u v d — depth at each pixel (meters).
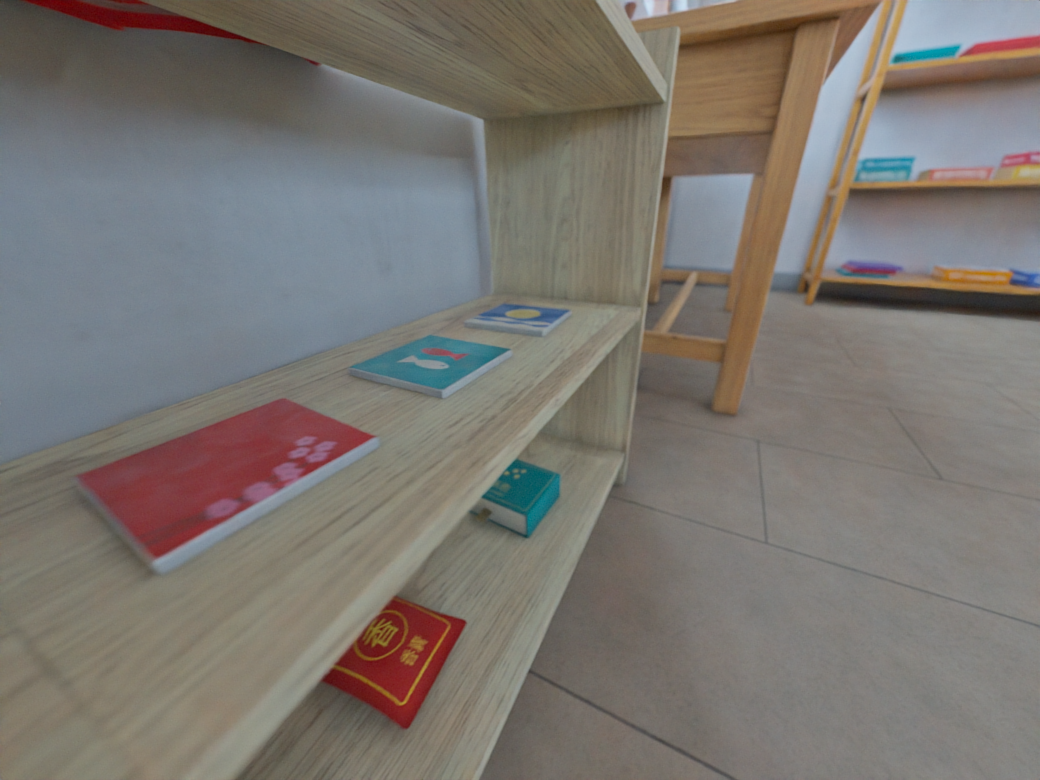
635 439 0.799
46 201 0.219
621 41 0.270
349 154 0.379
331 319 0.395
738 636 0.432
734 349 0.832
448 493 0.183
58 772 0.093
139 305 0.262
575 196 0.506
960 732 0.353
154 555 0.142
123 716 0.103
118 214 0.245
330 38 0.266
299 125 0.333
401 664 0.315
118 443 0.222
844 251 2.031
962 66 1.446
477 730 0.298
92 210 0.235
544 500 0.491
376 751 0.287
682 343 0.892
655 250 1.824
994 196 1.727
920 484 0.670
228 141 0.290
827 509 0.614
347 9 0.227
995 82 1.600
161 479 0.181
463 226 0.560
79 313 0.238
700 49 0.672
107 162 0.237
